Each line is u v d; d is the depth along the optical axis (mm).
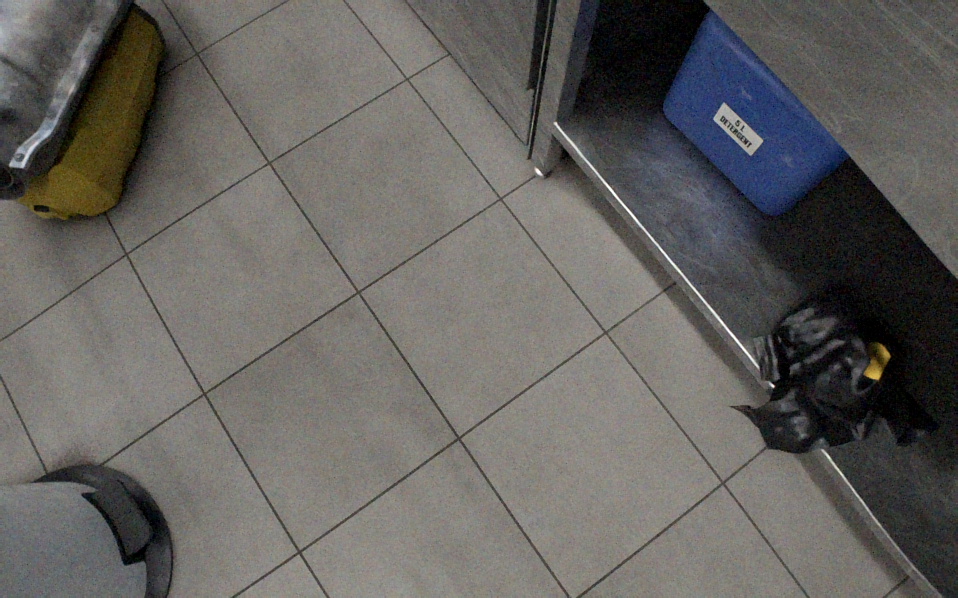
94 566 778
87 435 969
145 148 1104
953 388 784
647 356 1000
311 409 980
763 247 836
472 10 875
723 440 964
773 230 843
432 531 932
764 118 715
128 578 847
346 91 1130
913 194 402
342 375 994
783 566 913
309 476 953
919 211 406
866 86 385
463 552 924
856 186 861
